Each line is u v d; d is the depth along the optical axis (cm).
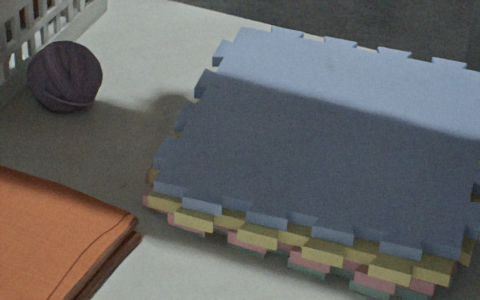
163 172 105.4
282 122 112.8
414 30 173.5
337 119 113.7
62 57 118.3
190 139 109.7
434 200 104.3
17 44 120.6
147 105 123.3
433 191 105.4
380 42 170.2
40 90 118.3
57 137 117.9
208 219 102.6
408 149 110.3
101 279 100.9
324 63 121.8
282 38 125.4
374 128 112.8
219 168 106.4
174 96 125.0
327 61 122.1
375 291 100.9
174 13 139.1
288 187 104.7
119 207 109.6
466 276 104.5
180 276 102.5
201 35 135.4
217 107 114.2
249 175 105.8
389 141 111.2
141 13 138.7
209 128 111.3
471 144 111.6
